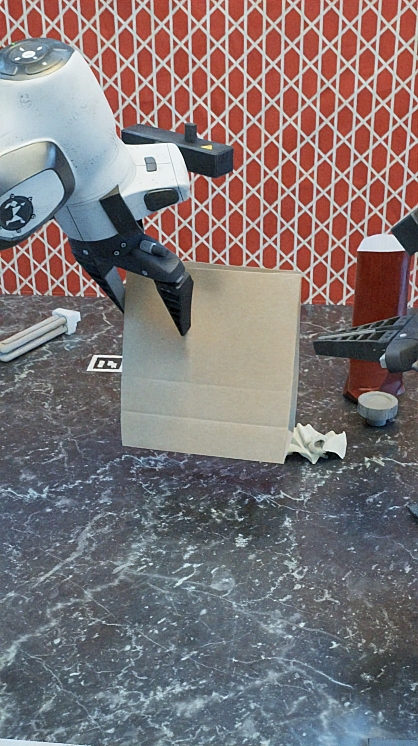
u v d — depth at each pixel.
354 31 1.403
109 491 1.105
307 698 0.819
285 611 0.918
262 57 1.433
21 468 1.151
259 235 1.557
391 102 1.442
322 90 1.445
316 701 0.815
